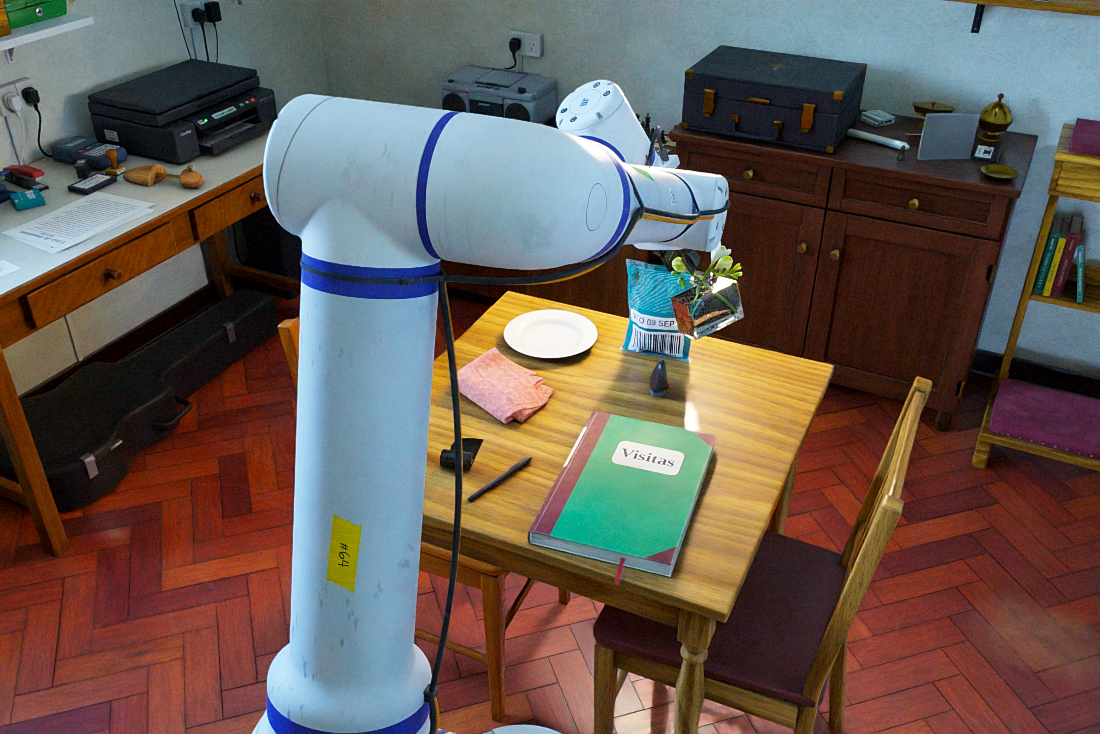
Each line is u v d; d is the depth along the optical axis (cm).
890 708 219.6
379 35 376.9
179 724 216.8
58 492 269.3
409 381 86.0
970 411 312.7
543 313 212.5
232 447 298.6
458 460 89.4
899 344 293.2
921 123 295.5
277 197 82.3
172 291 352.9
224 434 303.9
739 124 284.3
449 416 184.4
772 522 215.5
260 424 308.2
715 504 163.6
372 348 83.3
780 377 194.8
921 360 292.4
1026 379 324.4
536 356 198.0
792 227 291.0
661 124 341.5
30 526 269.8
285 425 307.7
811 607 183.1
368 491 87.1
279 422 309.0
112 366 307.8
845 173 275.2
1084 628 238.5
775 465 172.1
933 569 255.2
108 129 293.0
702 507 163.0
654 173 111.9
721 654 174.1
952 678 226.4
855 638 236.2
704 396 189.5
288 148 80.8
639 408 186.3
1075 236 276.9
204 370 322.7
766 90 276.0
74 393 295.6
